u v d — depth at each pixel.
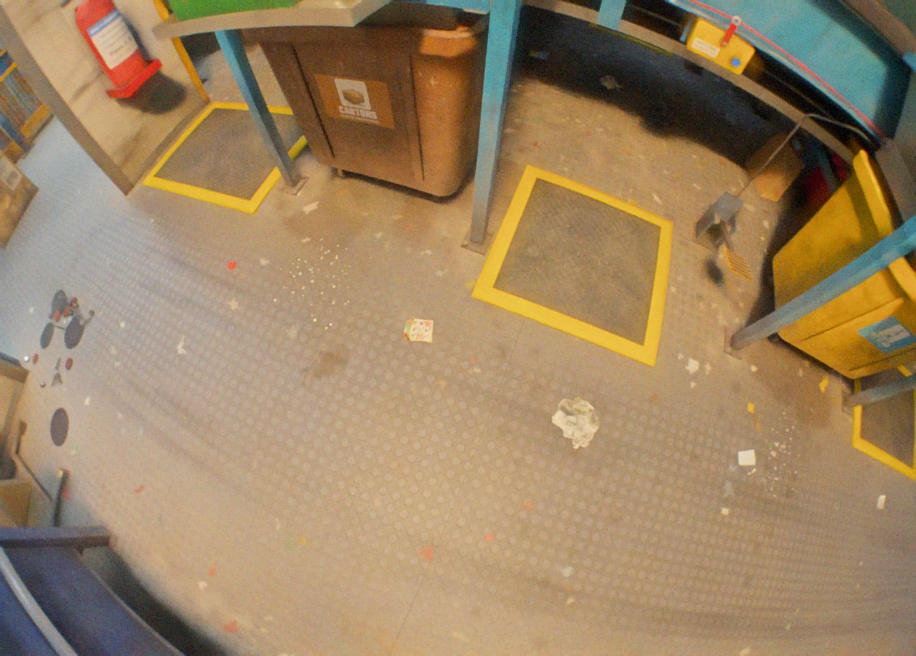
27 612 0.234
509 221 1.102
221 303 0.987
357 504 0.814
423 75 0.623
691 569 0.756
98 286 0.997
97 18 0.528
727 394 0.935
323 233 1.080
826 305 0.685
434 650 0.686
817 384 0.951
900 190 0.427
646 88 1.473
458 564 0.771
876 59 0.355
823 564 0.715
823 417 0.907
